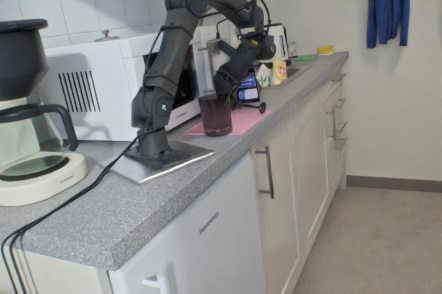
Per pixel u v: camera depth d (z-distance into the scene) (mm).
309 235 1722
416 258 1817
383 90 2326
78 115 1056
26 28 694
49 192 739
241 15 1020
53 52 1019
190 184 728
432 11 2085
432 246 1886
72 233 597
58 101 1072
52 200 731
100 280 582
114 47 924
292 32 2451
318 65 1913
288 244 1464
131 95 950
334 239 2050
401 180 2449
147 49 964
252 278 1071
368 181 2545
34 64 713
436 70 2168
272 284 1283
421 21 2123
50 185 740
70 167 782
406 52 2206
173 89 845
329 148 2068
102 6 1367
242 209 1001
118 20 1440
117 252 555
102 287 587
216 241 873
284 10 2429
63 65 1018
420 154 2353
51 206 705
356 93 2400
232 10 1002
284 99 1292
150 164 812
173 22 863
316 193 1857
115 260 552
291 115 1441
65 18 1227
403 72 2246
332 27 2337
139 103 820
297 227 1542
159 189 711
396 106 2323
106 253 549
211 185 858
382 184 2511
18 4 1083
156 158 825
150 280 636
